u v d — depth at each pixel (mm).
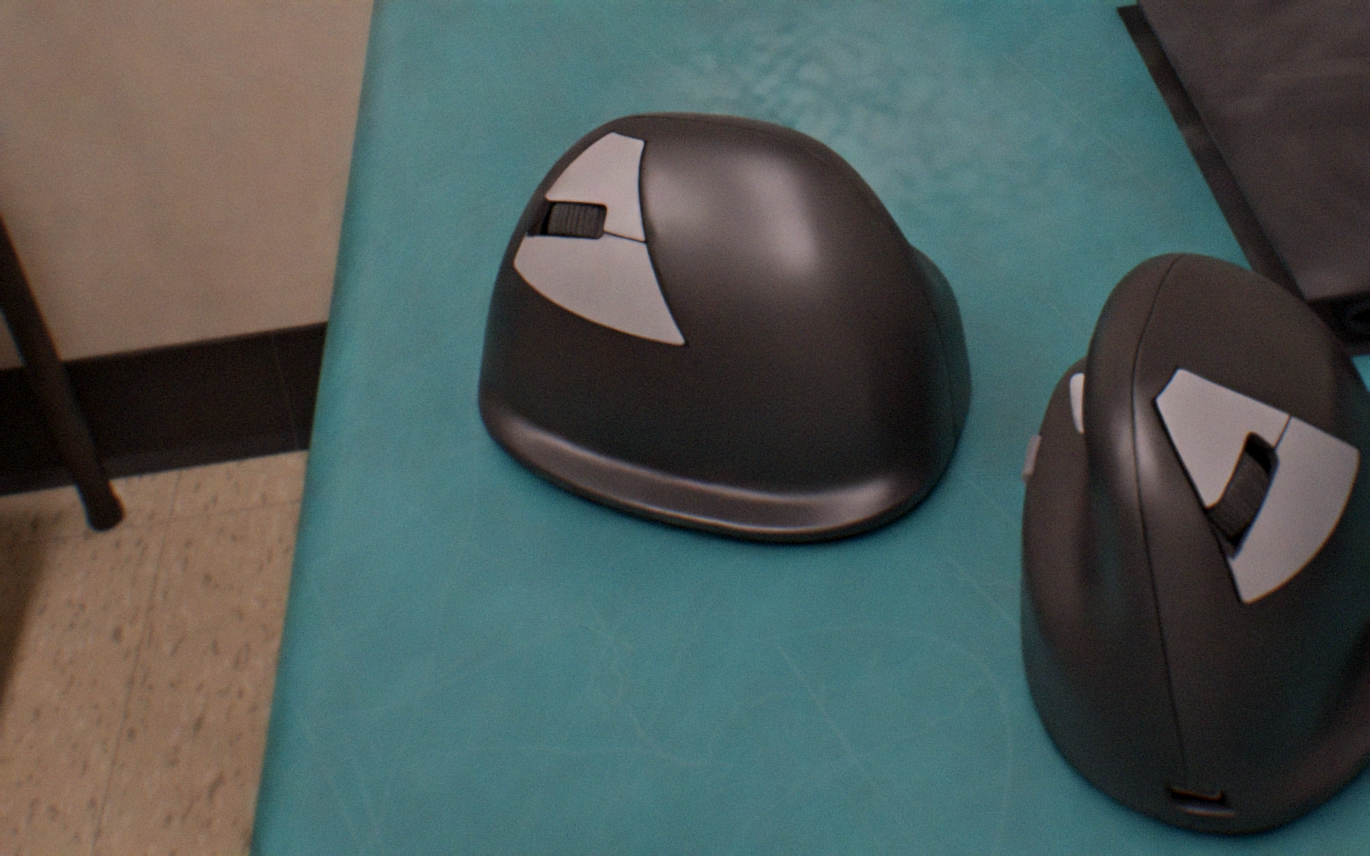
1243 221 559
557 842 406
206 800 1282
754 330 465
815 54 658
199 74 1424
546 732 430
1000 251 558
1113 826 398
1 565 1480
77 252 1473
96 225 1466
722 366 467
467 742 430
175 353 1516
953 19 670
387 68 684
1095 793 405
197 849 1251
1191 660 382
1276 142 555
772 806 408
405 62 684
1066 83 630
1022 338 525
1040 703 414
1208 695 382
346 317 570
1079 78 632
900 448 470
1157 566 383
